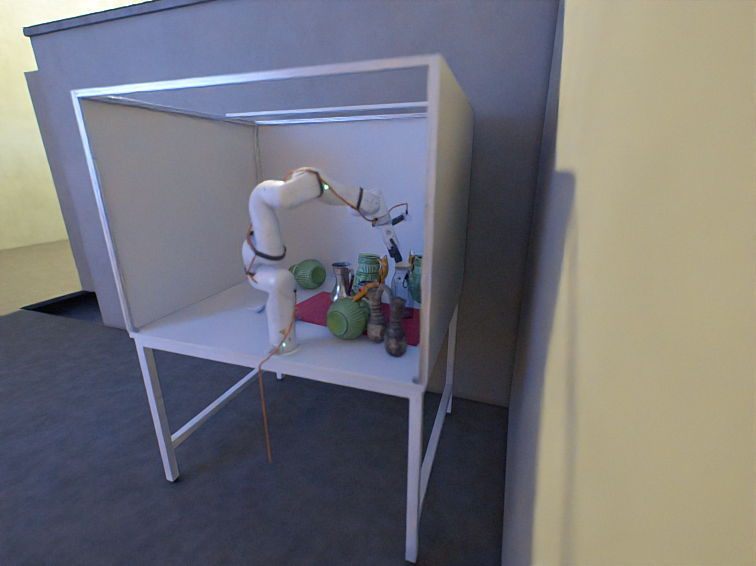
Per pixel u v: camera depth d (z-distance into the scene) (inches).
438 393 96.57
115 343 125.26
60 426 85.32
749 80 5.97
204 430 83.63
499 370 88.74
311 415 88.38
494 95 72.33
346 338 54.99
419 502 52.60
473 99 73.82
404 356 51.66
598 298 14.13
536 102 70.23
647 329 9.01
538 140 71.93
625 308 10.83
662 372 7.94
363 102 81.59
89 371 108.19
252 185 85.56
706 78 7.42
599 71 19.13
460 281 73.72
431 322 43.65
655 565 7.33
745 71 6.10
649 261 9.37
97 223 124.15
